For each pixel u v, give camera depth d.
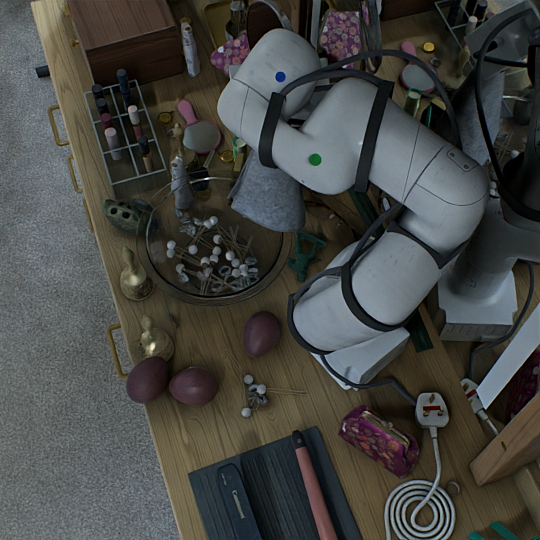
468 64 0.857
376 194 1.299
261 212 1.237
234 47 1.492
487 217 0.923
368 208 1.425
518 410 1.000
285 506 1.191
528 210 0.824
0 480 1.951
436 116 0.978
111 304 2.165
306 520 1.183
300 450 1.191
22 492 1.939
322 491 1.201
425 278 0.858
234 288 1.303
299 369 1.290
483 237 0.950
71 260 2.223
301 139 0.820
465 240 0.864
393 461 1.184
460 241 0.859
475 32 0.821
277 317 1.330
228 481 1.104
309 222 1.413
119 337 2.123
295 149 0.821
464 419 1.258
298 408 1.261
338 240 1.397
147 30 1.435
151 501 1.935
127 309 1.332
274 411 1.258
